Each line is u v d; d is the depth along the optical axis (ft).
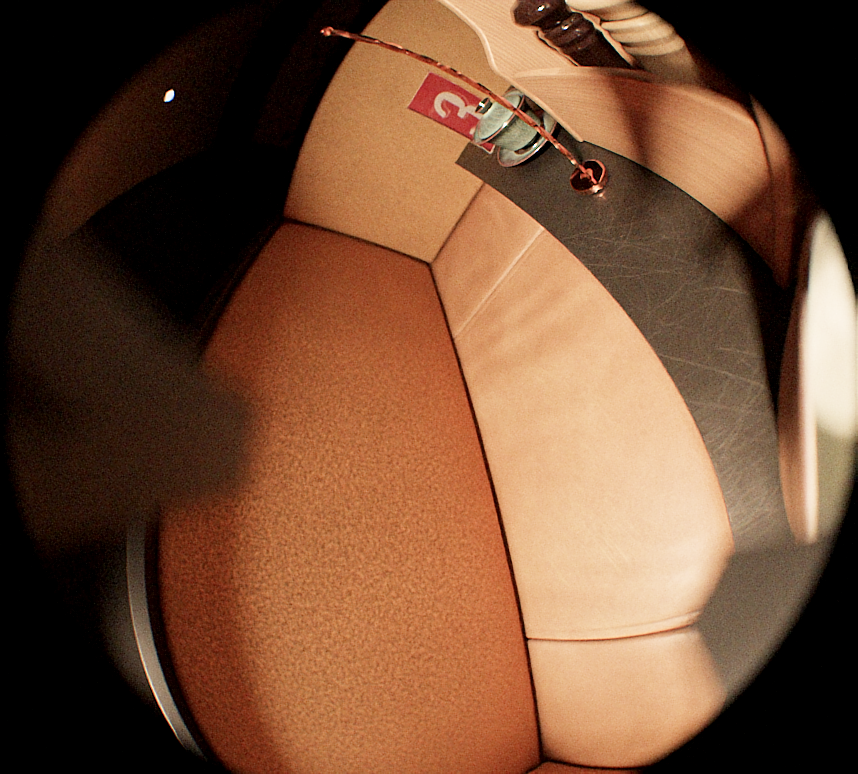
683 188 0.279
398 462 1.727
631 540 1.023
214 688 0.354
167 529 0.774
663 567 0.795
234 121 3.706
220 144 4.156
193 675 0.336
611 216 0.487
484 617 1.319
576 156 0.565
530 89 0.384
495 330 2.373
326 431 1.592
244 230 2.778
